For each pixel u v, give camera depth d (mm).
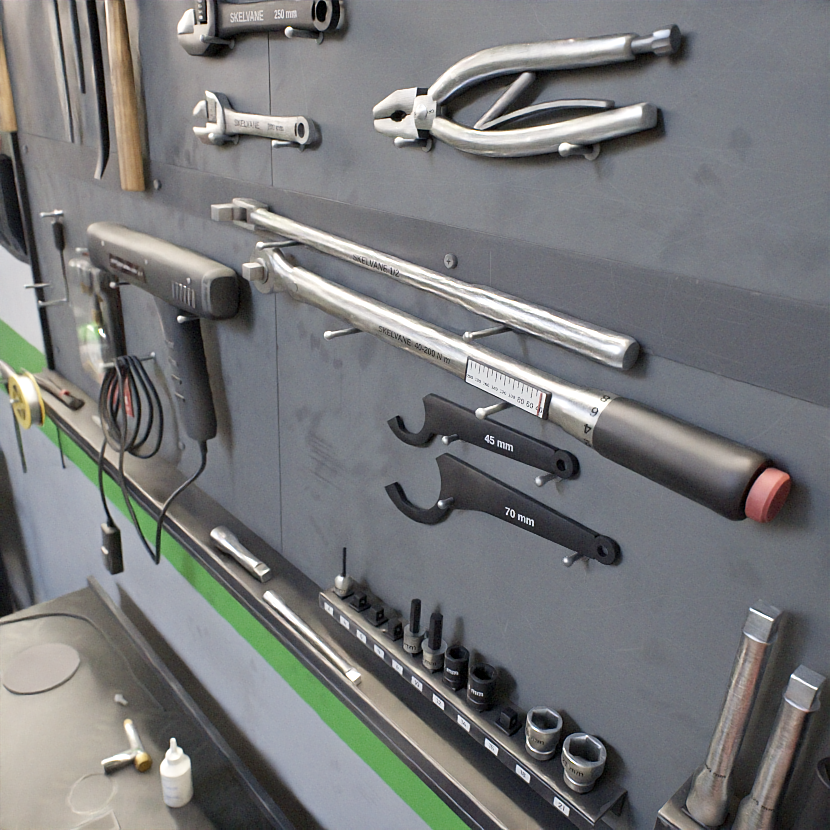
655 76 383
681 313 401
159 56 771
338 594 699
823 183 336
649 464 395
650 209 402
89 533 1520
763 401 381
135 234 853
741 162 361
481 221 495
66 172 1052
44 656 1237
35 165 1146
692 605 443
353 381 650
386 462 642
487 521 562
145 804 997
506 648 581
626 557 471
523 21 434
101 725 1116
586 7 402
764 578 404
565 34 415
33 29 1019
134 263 823
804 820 380
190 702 1138
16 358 1625
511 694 590
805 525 380
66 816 975
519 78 431
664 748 485
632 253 416
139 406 947
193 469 970
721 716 407
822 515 372
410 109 500
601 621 500
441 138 484
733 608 423
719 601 428
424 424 580
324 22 545
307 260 658
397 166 543
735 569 416
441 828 761
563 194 441
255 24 609
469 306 492
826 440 362
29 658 1231
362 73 547
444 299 539
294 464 765
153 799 1005
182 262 749
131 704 1156
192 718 1127
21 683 1179
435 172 515
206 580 1090
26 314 1478
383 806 844
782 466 382
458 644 627
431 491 605
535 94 439
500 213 481
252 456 833
